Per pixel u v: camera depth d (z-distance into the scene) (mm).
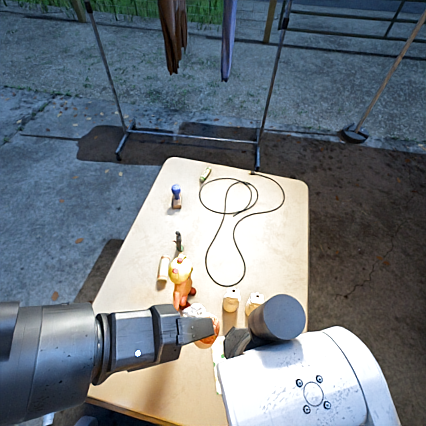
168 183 883
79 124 2249
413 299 1393
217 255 722
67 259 1463
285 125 2347
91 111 2378
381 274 1476
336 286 1422
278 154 2092
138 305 630
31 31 3476
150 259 707
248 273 692
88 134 2167
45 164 1929
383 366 1194
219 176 912
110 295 642
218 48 3373
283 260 719
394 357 1219
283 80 2887
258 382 178
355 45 3594
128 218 1653
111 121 2292
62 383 196
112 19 3893
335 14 3185
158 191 859
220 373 189
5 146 2036
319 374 179
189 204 830
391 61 3299
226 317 620
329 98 2680
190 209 818
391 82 2946
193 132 2232
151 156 2023
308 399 171
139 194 1780
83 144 2085
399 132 2348
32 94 2519
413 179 1970
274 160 2046
